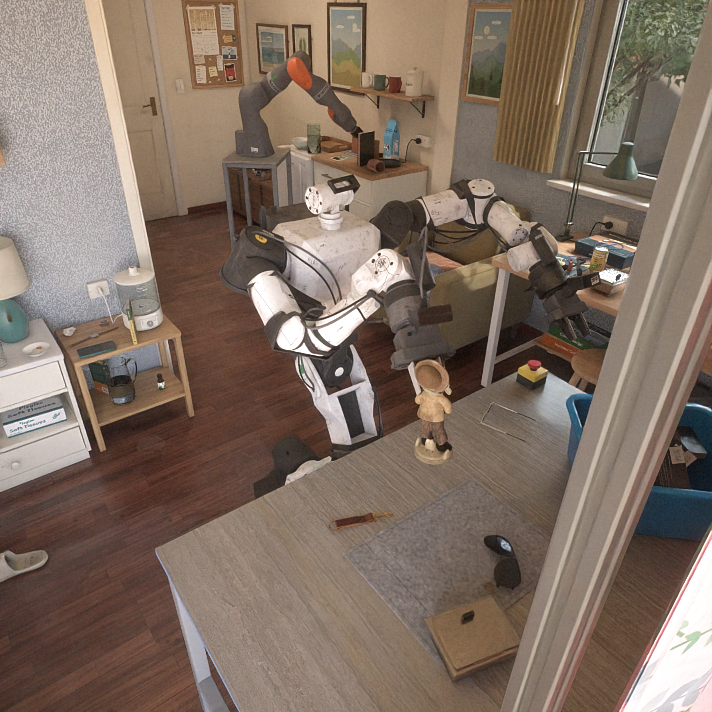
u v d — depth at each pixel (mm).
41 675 1744
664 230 141
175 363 3265
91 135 2328
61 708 1664
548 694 240
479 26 3173
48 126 2225
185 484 2444
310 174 4115
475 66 3278
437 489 1441
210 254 4692
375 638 1099
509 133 3169
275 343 1224
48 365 2249
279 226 1444
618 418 174
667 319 147
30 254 2385
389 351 3406
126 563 2097
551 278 1436
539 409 1733
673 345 148
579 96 2887
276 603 1161
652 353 154
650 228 143
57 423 2422
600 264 2527
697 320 143
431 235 3577
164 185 5323
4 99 2104
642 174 2802
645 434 163
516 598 1173
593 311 3166
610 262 2647
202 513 2306
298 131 4991
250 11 5005
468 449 1573
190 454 2607
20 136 2183
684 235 142
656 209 141
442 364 1060
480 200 1600
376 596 1178
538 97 2956
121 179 2475
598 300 2335
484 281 3011
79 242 2484
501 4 3010
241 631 1109
